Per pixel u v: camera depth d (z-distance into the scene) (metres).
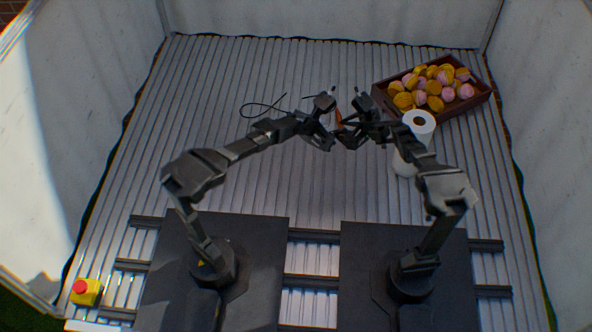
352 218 1.342
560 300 1.123
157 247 1.238
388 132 1.155
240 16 1.823
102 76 1.401
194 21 1.858
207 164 0.890
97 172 1.402
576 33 1.112
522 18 1.477
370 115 1.149
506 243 1.287
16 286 0.964
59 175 1.194
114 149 2.546
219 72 1.748
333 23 1.823
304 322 1.147
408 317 1.065
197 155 0.901
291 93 1.692
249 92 1.677
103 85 1.398
